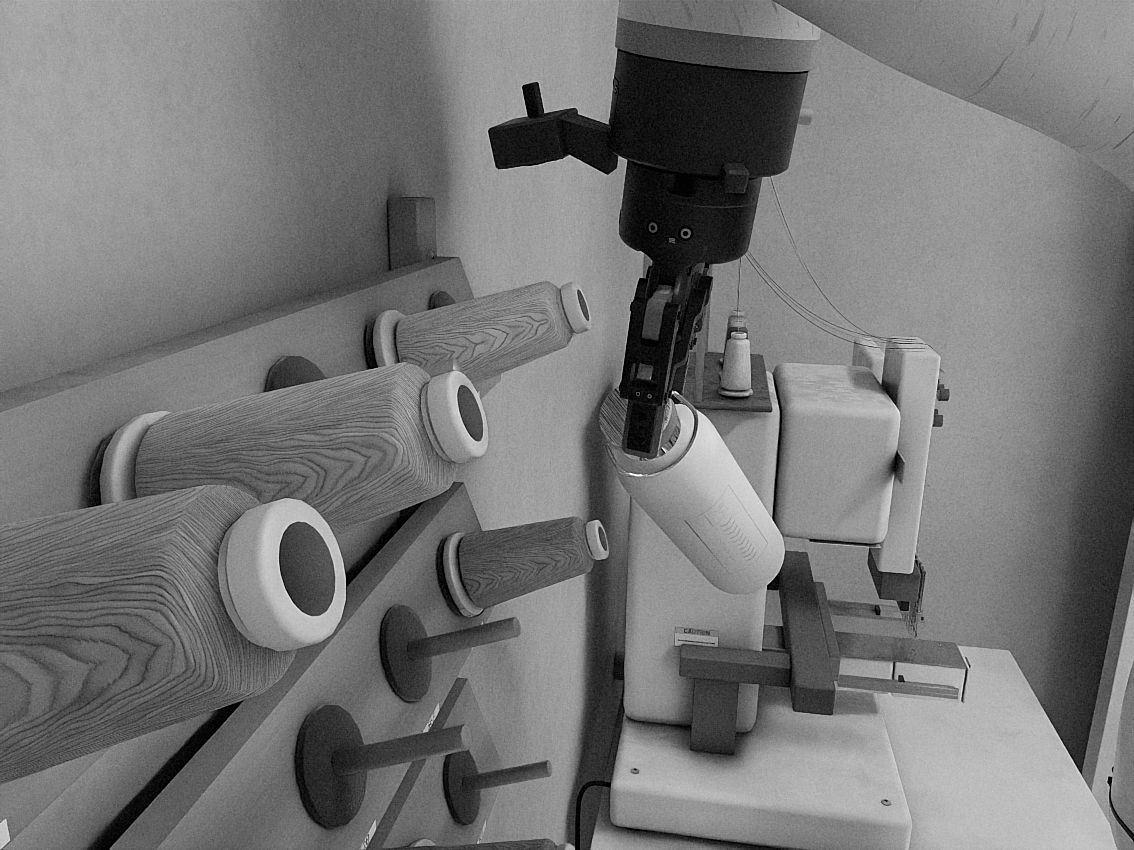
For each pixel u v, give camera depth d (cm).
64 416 18.9
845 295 183.9
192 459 18.4
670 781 117.9
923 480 120.5
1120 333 176.5
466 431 18.1
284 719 29.8
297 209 35.2
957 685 126.9
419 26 47.4
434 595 42.9
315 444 17.8
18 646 10.7
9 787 15.4
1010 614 195.7
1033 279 176.7
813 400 114.9
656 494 57.9
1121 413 180.5
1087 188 170.7
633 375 49.9
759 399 111.7
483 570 43.4
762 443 114.8
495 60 62.9
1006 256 176.4
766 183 180.8
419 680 38.5
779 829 114.8
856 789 116.7
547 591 96.6
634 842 118.2
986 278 178.2
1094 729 181.3
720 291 188.2
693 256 48.3
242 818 26.6
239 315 31.4
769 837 115.3
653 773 119.4
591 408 122.5
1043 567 191.6
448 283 44.2
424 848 22.7
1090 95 31.8
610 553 158.0
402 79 45.5
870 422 112.6
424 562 42.9
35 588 10.9
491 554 43.5
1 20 20.5
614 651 176.3
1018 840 119.3
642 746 124.9
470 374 33.3
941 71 32.8
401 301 37.9
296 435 17.9
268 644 11.0
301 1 34.5
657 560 121.8
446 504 47.3
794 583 139.4
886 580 125.9
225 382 24.6
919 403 117.8
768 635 133.9
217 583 10.8
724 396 112.2
